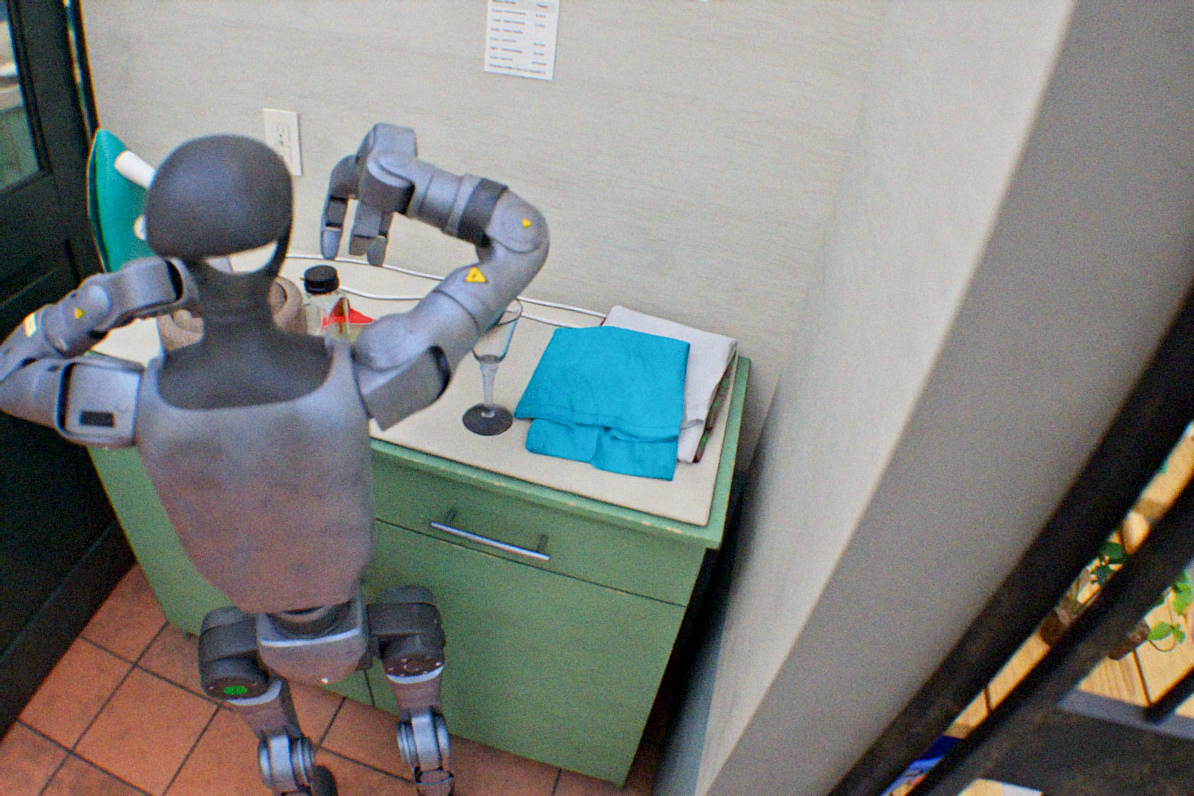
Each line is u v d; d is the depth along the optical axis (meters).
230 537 0.609
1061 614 0.763
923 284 0.439
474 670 1.177
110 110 1.157
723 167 1.005
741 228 1.053
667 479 0.899
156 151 1.190
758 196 1.018
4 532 1.168
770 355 1.166
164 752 1.265
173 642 1.473
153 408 0.527
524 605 1.028
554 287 1.182
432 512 0.952
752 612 0.806
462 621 1.093
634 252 1.115
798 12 0.858
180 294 0.666
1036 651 0.776
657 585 0.935
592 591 0.972
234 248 0.457
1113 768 0.459
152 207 0.436
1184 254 0.314
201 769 1.257
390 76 1.025
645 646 1.022
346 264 1.217
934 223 0.441
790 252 1.057
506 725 1.276
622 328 1.091
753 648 0.729
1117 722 0.430
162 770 1.233
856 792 0.622
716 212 1.047
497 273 0.689
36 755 1.175
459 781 1.356
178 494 0.562
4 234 1.051
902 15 0.701
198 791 1.219
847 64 0.882
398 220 1.171
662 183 1.039
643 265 1.124
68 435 0.529
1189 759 0.430
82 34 1.069
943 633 0.511
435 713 1.094
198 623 1.377
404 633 0.854
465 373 1.014
